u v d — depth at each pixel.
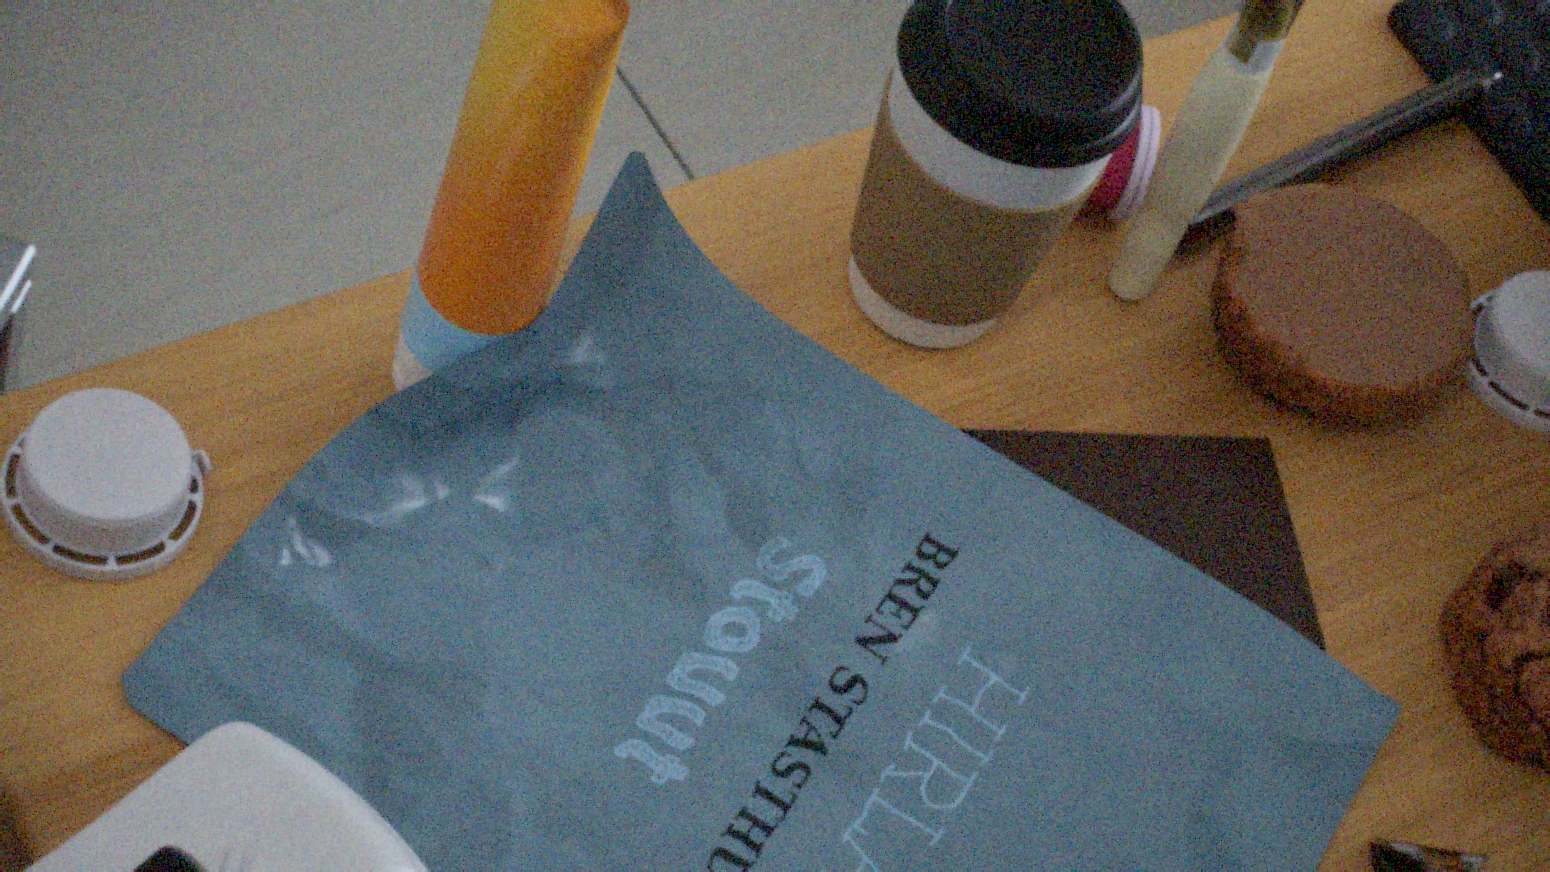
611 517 0.946
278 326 0.959
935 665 0.938
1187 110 0.975
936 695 0.934
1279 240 1.021
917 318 0.993
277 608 0.904
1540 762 0.977
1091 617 0.957
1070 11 0.948
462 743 0.895
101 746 0.872
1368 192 1.090
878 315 1.003
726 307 0.984
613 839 0.889
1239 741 0.952
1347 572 1.000
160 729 0.878
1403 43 1.131
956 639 0.943
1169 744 0.945
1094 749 0.939
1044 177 0.936
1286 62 1.114
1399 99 1.117
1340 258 1.021
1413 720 0.975
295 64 2.227
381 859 0.606
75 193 2.126
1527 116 1.120
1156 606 0.964
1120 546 0.973
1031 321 1.026
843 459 0.969
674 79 2.297
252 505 0.924
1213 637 0.964
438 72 2.252
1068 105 0.930
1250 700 0.958
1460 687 0.978
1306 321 1.007
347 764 0.883
